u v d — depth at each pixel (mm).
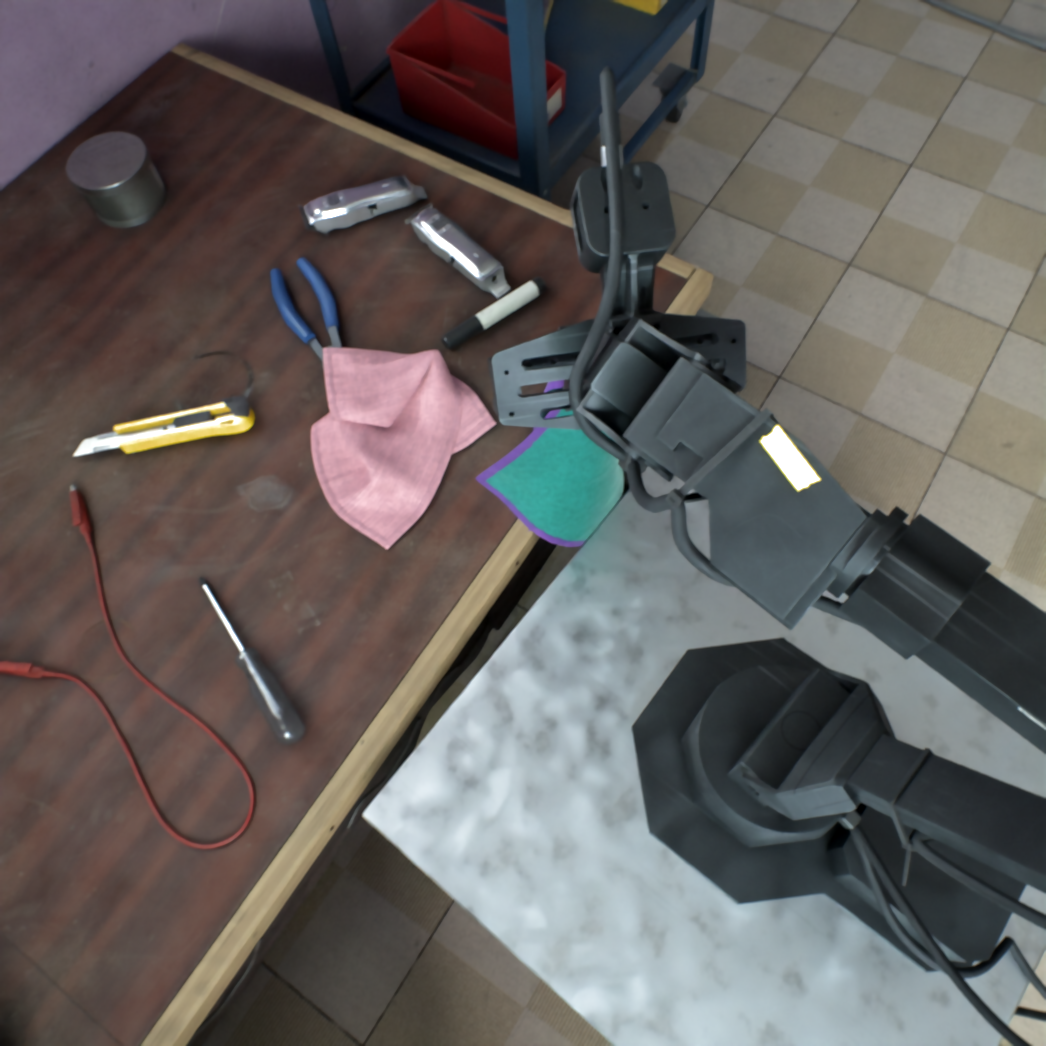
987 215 1622
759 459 353
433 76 1290
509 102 1399
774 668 643
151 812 713
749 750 563
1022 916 422
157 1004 649
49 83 1060
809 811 530
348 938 1128
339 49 1454
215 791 717
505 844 675
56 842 707
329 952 1122
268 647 772
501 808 687
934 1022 605
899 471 1389
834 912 640
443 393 859
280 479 851
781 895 639
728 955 631
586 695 725
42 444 887
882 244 1606
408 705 740
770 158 1723
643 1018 617
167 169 1062
